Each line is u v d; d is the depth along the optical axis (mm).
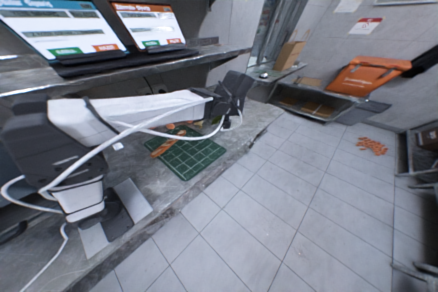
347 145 1600
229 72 229
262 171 1335
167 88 718
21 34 252
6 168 260
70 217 223
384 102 1638
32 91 251
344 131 1802
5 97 235
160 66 387
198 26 592
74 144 112
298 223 990
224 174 1312
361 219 1007
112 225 332
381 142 1635
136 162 500
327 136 1727
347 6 1298
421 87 1373
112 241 307
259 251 872
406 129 1670
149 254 865
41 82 274
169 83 704
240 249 881
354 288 749
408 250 870
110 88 528
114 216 347
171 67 413
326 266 816
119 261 719
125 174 461
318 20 1446
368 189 1184
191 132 627
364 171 1325
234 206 1085
